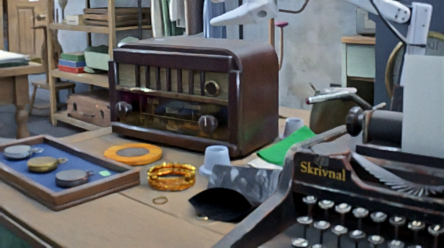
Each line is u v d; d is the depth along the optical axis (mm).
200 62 888
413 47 675
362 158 541
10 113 4292
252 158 874
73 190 668
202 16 3049
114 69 1002
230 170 732
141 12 3464
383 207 496
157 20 3067
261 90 914
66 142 968
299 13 2922
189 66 901
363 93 2406
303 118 1136
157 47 954
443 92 508
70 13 4448
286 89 3000
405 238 519
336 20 2768
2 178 749
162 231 599
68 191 662
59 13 4570
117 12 3425
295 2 2936
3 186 729
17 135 1987
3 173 745
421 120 524
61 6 4093
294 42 2952
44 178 743
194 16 2921
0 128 3780
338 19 2760
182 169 795
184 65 907
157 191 729
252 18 742
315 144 605
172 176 792
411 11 682
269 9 732
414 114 529
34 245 585
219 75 881
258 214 535
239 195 657
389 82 862
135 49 980
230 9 3253
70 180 705
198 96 894
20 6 6186
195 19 2933
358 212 477
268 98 937
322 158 541
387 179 511
